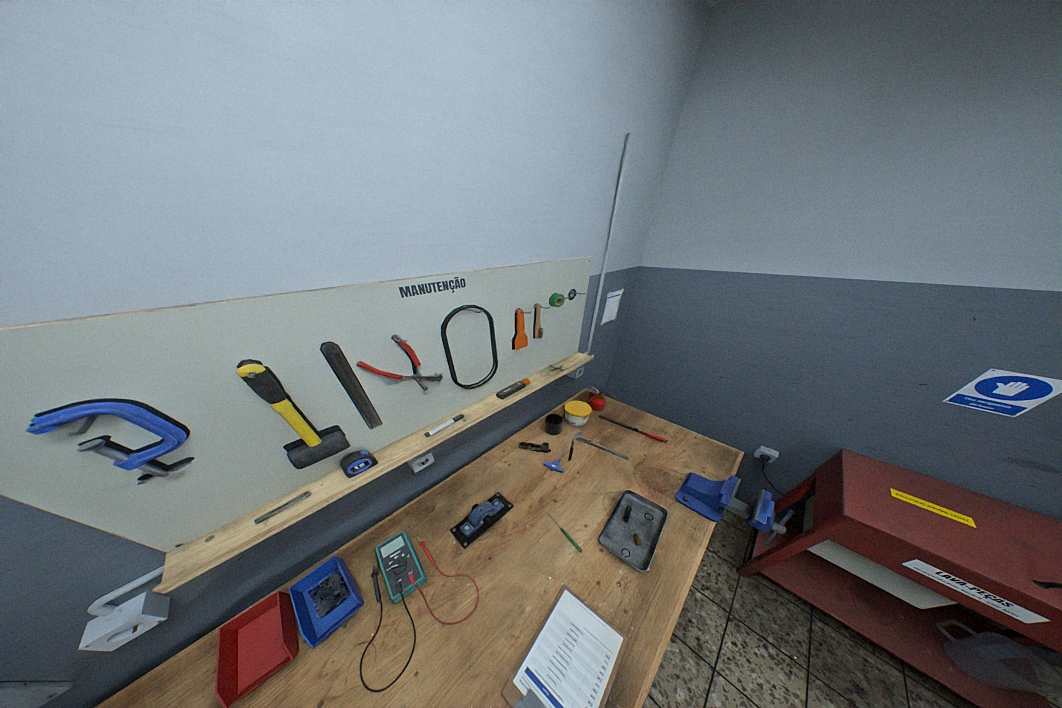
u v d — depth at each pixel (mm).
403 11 395
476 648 581
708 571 1308
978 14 593
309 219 431
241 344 431
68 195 290
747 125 894
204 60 307
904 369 915
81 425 358
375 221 494
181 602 576
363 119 420
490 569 717
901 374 925
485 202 625
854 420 1069
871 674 996
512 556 745
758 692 963
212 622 650
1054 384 740
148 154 311
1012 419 814
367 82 404
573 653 568
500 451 1106
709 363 1348
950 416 895
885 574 904
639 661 558
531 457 1073
